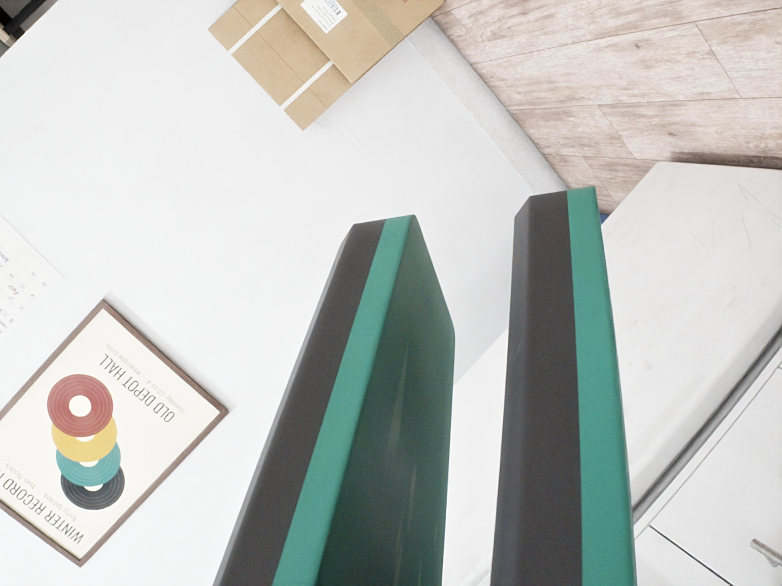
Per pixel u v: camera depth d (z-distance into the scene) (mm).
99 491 2010
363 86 2052
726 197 1353
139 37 1838
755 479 927
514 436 53
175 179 1938
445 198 2191
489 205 2240
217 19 1893
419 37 2062
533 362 58
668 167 1583
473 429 1405
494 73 2050
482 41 1945
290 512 52
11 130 1777
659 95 1506
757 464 942
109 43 1817
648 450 1056
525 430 52
